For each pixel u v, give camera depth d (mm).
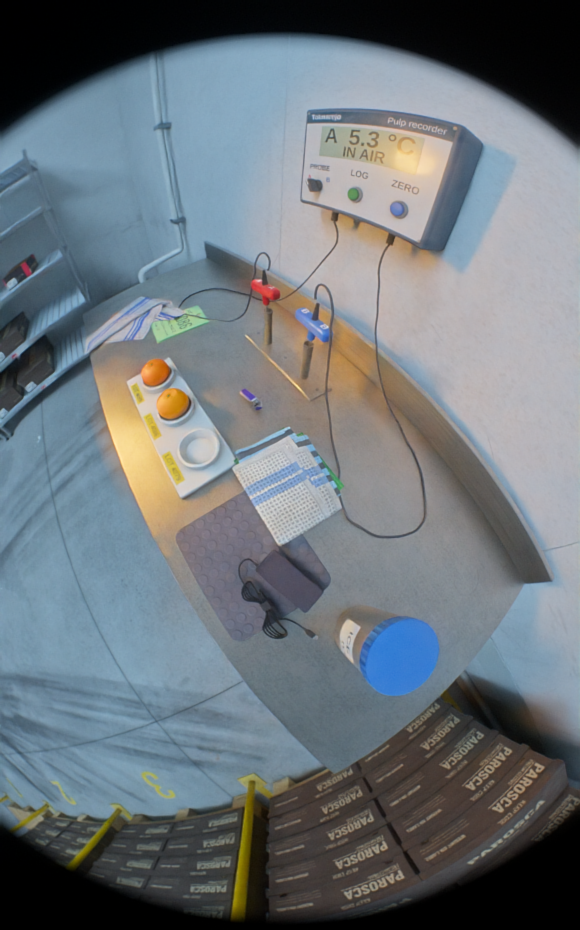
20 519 1199
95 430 1459
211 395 497
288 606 360
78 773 552
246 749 832
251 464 425
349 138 142
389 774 507
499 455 390
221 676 994
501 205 120
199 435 443
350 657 260
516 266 174
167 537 393
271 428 472
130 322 595
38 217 607
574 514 263
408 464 456
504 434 359
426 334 396
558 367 206
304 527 392
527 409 292
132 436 459
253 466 423
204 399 493
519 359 262
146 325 589
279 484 414
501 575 376
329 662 330
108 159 549
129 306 638
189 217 753
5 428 1348
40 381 1378
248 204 482
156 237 1238
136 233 1303
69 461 1370
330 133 147
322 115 117
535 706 421
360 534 406
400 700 299
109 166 613
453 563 388
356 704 301
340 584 376
